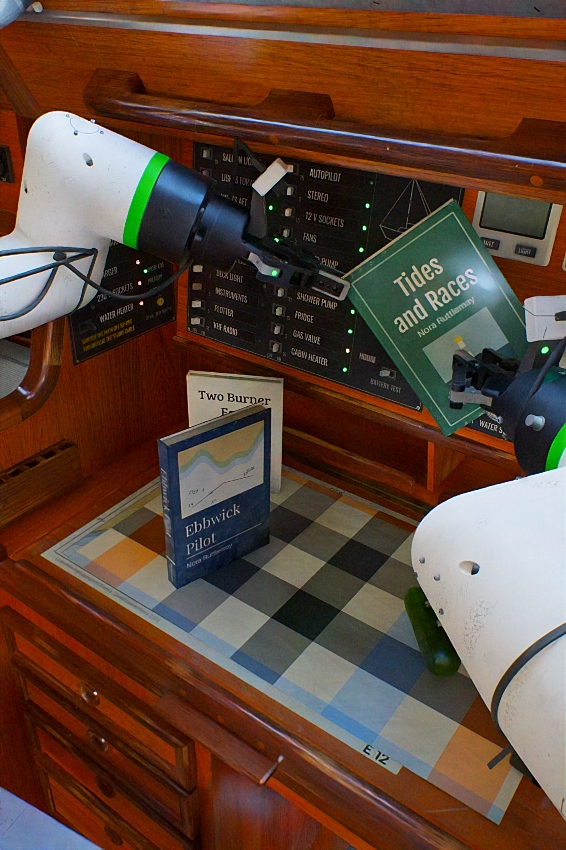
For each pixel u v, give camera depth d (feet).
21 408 3.623
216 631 3.209
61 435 3.950
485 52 1.839
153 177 2.457
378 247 3.462
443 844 2.365
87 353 3.898
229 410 3.835
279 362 4.020
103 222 2.516
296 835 4.552
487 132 2.086
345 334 3.716
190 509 3.252
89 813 4.331
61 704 3.819
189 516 3.267
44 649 3.651
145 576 3.493
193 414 3.880
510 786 2.617
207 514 3.334
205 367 4.786
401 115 2.204
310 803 2.862
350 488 4.145
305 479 4.193
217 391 3.787
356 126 2.167
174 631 3.218
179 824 3.549
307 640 3.175
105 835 4.322
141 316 4.139
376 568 3.571
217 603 3.352
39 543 3.697
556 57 1.750
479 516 1.411
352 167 2.491
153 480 4.174
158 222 2.483
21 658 3.895
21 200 2.581
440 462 4.086
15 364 5.270
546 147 1.895
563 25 1.719
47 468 3.784
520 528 1.356
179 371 4.584
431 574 1.453
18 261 2.558
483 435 3.449
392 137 2.093
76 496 4.034
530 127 1.951
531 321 2.001
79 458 3.949
